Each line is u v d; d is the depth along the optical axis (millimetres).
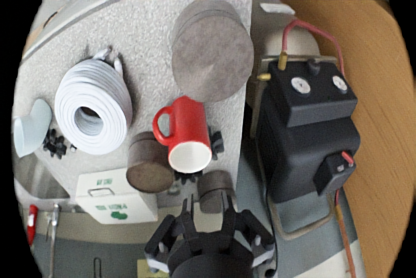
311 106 401
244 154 799
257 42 555
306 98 409
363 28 415
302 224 629
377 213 431
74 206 584
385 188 398
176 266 147
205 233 187
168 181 434
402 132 316
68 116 263
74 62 253
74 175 468
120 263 565
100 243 596
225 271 114
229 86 279
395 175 351
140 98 346
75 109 262
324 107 408
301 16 797
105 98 259
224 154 516
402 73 286
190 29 210
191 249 155
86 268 532
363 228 503
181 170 355
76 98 243
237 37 227
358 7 408
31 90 243
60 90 229
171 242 198
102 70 255
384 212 394
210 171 560
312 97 412
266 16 578
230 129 453
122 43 264
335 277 499
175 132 318
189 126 317
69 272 504
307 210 655
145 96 346
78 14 251
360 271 482
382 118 405
